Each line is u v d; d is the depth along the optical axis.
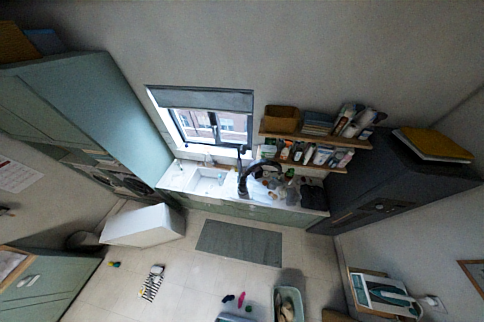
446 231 0.884
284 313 1.524
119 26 0.903
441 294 0.857
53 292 1.405
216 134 1.805
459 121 0.892
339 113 1.040
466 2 0.584
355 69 0.870
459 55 0.720
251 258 1.982
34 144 1.405
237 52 0.919
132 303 1.637
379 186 0.962
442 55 0.734
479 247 0.736
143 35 0.925
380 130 1.069
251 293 1.720
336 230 1.876
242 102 1.231
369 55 0.801
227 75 1.052
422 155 0.786
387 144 0.944
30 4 0.877
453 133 0.916
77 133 0.992
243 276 1.841
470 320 0.724
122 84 1.194
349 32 0.741
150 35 0.919
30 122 0.998
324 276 1.835
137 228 1.552
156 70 1.109
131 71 1.150
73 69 0.872
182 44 0.933
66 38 1.016
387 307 0.963
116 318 1.545
